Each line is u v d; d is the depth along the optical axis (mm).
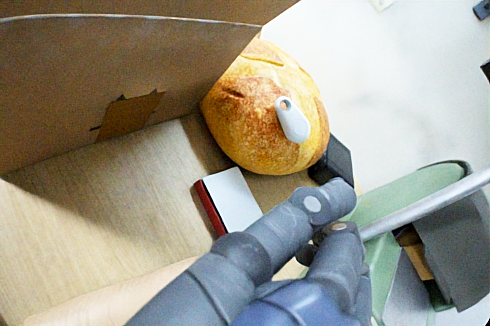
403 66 403
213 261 71
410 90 407
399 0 376
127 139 228
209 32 165
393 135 444
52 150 171
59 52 103
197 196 247
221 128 265
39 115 130
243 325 56
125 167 215
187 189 243
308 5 469
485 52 321
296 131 255
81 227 173
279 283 72
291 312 59
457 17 332
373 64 432
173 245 210
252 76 266
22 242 146
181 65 182
